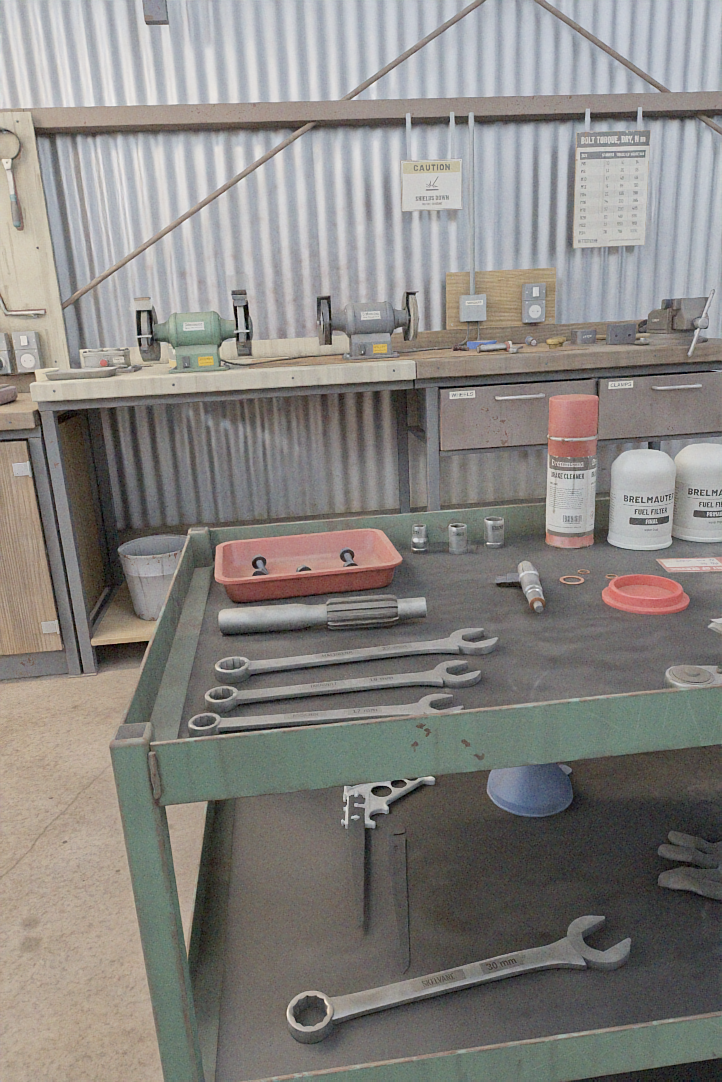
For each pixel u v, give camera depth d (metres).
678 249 3.236
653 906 0.840
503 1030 0.706
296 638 0.796
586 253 3.187
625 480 1.001
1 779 2.059
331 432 3.285
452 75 2.941
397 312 2.584
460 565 0.993
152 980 0.581
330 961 0.791
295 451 3.291
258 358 3.032
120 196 2.933
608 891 0.865
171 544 2.894
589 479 1.013
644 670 0.690
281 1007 0.741
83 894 1.628
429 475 2.580
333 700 0.664
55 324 2.901
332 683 0.678
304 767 0.545
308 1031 0.698
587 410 0.985
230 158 2.938
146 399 2.404
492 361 2.449
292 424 3.256
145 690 0.643
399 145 2.984
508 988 0.749
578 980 0.754
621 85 3.020
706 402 2.594
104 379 2.333
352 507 3.391
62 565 2.524
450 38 2.907
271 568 1.007
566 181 3.093
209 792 0.542
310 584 0.901
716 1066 0.993
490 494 3.438
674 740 0.575
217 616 0.865
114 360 2.599
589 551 1.022
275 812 1.032
